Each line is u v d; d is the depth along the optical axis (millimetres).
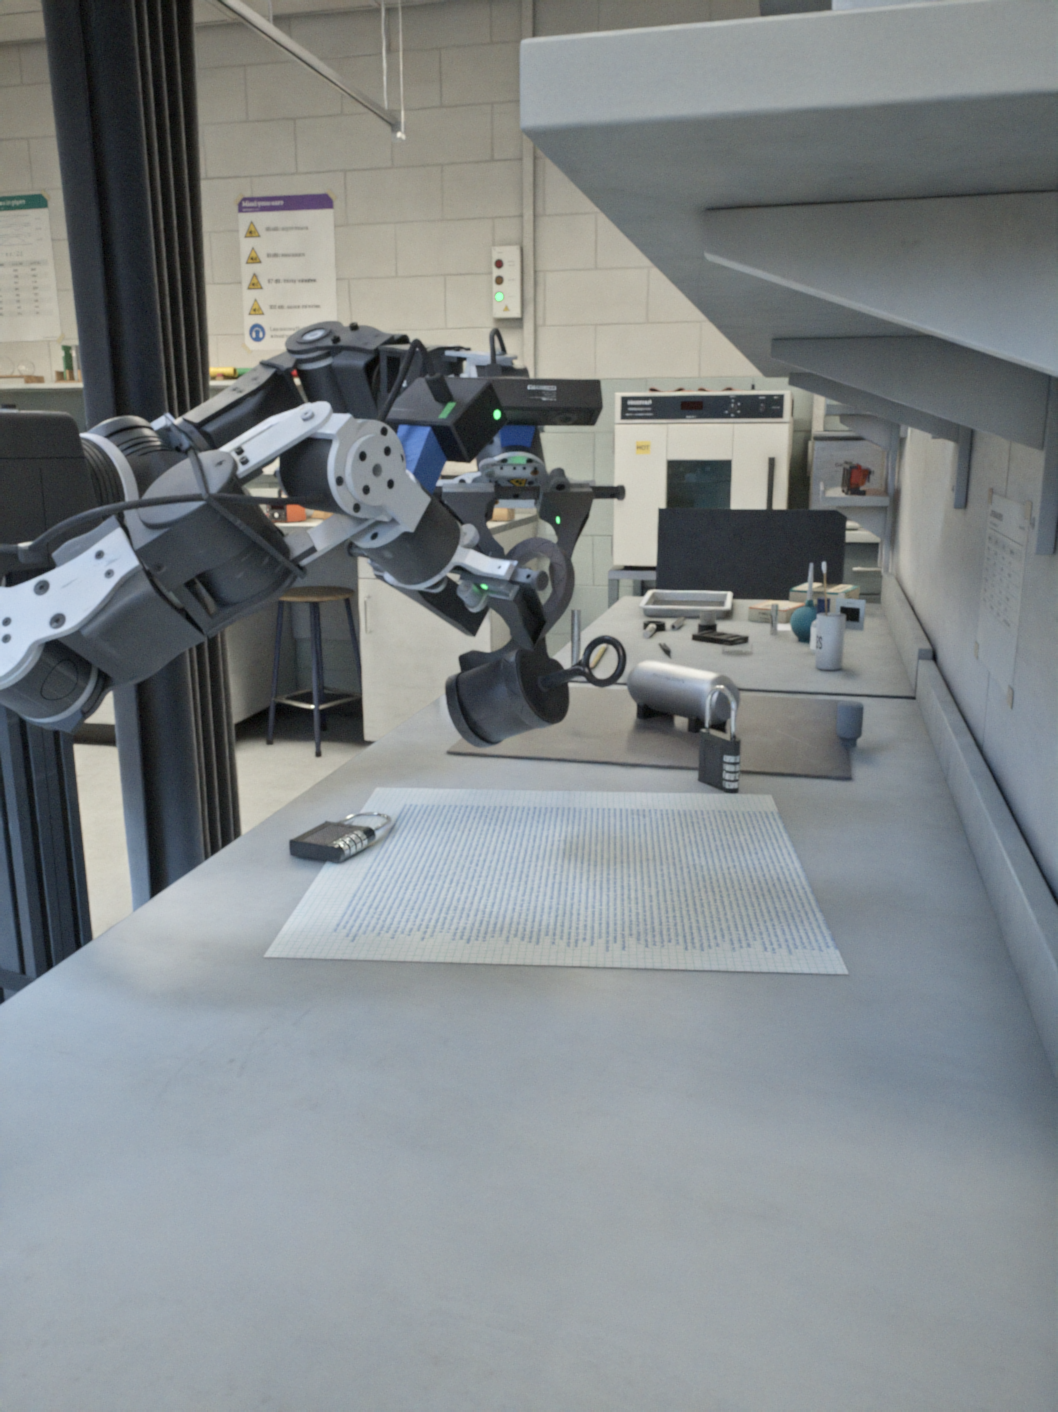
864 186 291
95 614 627
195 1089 571
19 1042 617
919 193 300
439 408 710
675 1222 474
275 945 729
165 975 692
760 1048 606
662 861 869
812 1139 529
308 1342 412
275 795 3936
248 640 4587
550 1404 386
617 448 3867
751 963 701
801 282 317
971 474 1180
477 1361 403
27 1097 565
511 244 4411
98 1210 483
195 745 2509
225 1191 494
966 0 213
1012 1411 382
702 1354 406
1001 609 951
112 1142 529
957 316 309
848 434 4006
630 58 229
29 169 4823
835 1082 575
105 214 2252
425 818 968
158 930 755
